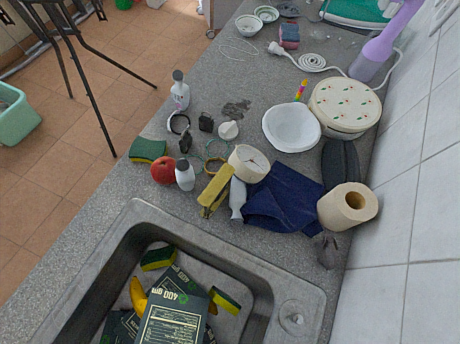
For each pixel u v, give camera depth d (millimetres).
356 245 538
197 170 626
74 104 1815
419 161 456
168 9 2376
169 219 563
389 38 673
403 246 395
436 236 342
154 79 1964
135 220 559
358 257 509
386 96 770
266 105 732
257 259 533
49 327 464
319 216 574
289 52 843
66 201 1488
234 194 557
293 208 573
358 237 545
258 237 558
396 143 570
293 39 818
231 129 662
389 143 604
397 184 490
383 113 730
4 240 1375
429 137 459
